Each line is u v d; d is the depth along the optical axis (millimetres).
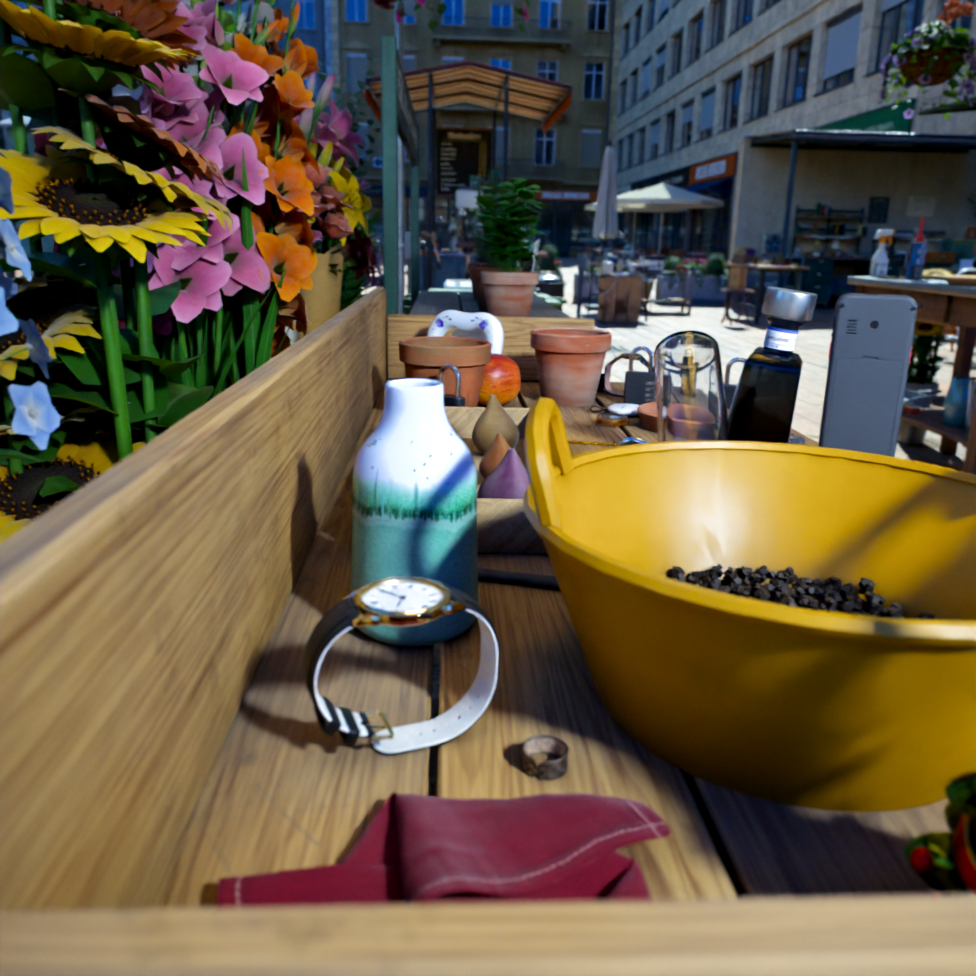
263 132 938
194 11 843
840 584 484
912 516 474
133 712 258
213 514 344
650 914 150
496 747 371
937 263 12389
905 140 12371
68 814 214
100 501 242
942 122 17499
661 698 341
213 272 872
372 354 1067
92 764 228
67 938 142
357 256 1646
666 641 319
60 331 586
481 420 826
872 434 772
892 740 307
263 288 917
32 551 203
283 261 943
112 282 617
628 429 1010
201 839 311
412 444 438
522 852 294
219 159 839
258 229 947
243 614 397
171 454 298
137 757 261
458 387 927
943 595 449
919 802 335
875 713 299
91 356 638
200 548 326
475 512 465
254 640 420
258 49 908
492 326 1163
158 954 139
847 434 779
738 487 515
